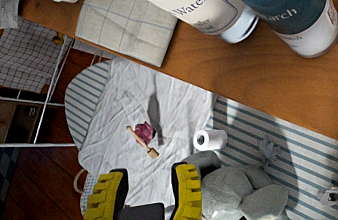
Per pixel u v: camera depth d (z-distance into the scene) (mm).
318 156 544
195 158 452
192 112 666
